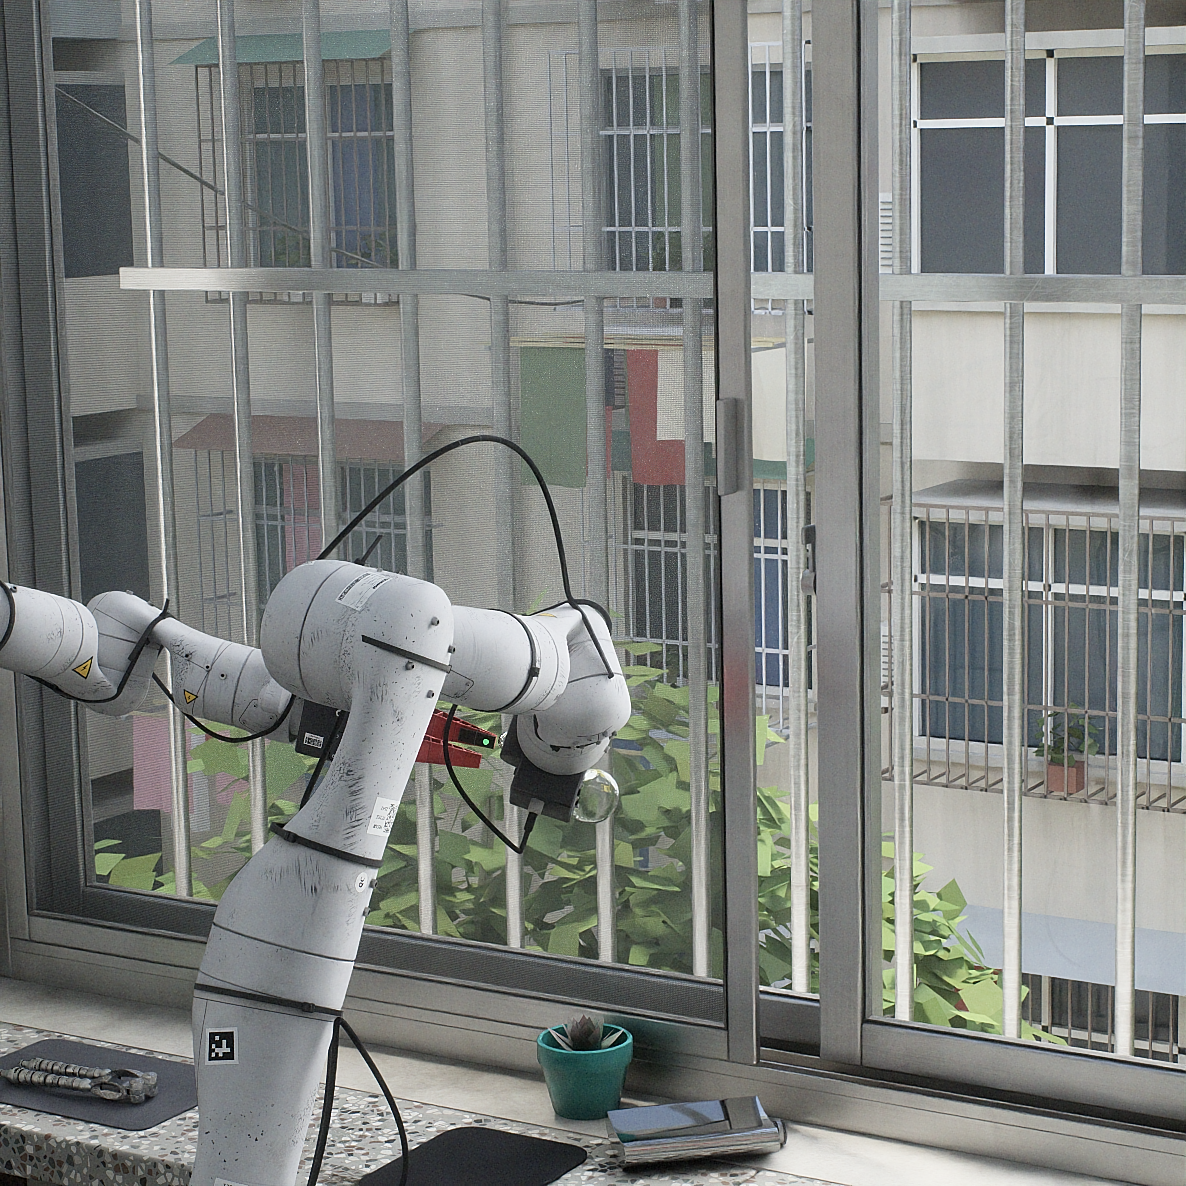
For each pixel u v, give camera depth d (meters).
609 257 2.385
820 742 2.388
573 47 2.374
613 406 2.407
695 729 2.413
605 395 2.408
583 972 2.588
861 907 2.397
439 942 2.590
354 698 1.724
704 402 2.359
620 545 2.423
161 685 2.447
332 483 2.573
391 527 2.546
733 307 2.325
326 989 1.727
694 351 2.358
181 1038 2.678
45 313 2.805
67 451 2.735
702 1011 2.527
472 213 2.450
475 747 2.536
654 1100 2.479
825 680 2.377
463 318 2.472
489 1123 2.430
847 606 2.355
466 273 2.463
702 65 2.312
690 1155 2.304
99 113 2.650
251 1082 1.707
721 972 2.436
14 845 2.844
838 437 2.336
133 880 2.774
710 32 2.297
